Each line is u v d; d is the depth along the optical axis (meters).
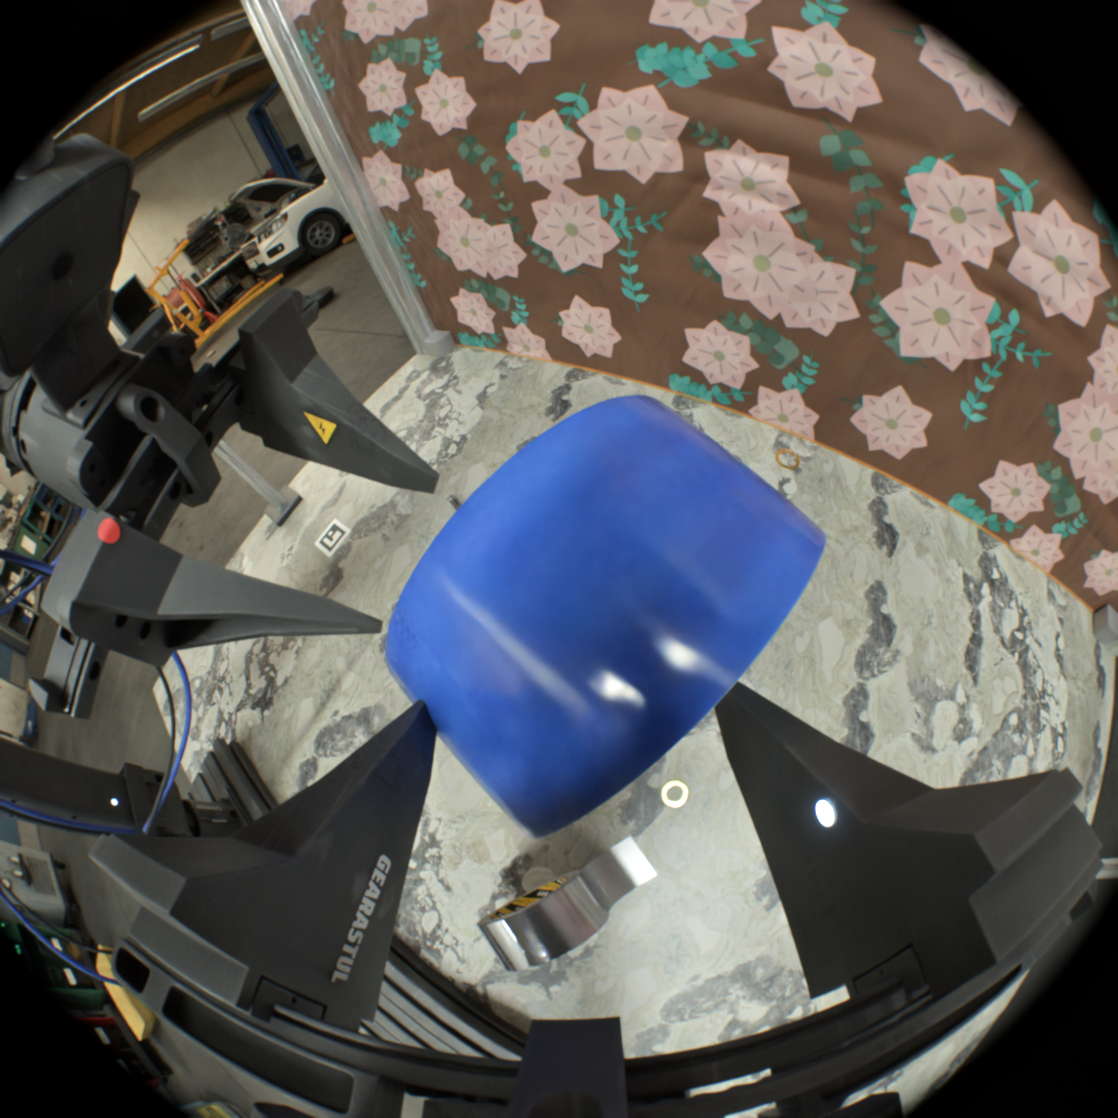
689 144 0.225
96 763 1.325
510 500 0.083
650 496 0.080
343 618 0.098
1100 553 0.173
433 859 0.312
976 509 0.314
